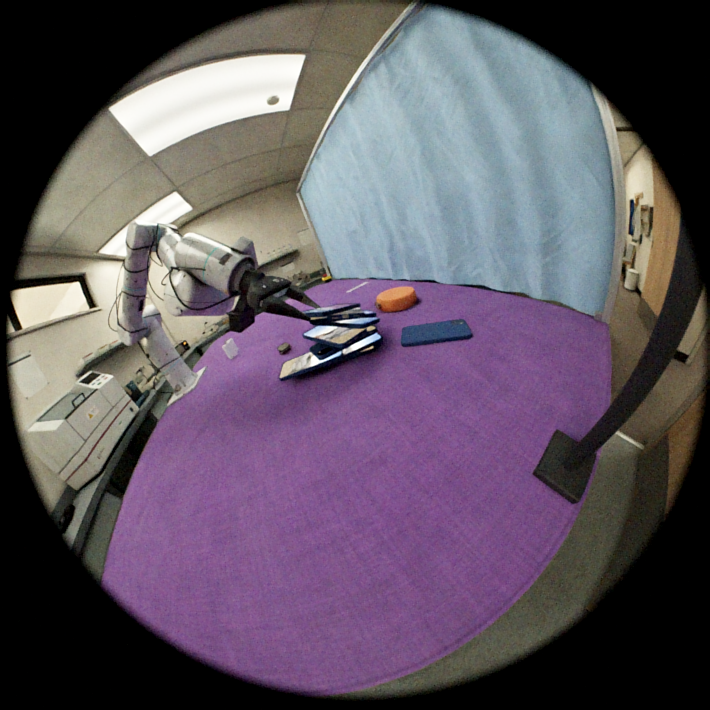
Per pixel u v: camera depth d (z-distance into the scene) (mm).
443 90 140
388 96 235
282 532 127
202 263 252
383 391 279
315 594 66
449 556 77
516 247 332
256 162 1175
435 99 180
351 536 117
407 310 509
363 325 329
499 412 175
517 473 111
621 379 468
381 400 265
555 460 90
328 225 1196
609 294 138
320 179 906
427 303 509
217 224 1737
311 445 230
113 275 794
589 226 128
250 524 135
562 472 77
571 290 239
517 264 356
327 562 96
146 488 168
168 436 332
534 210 223
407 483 152
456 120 199
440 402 225
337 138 540
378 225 743
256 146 918
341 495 159
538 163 143
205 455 249
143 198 563
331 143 582
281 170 1574
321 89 476
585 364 147
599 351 141
